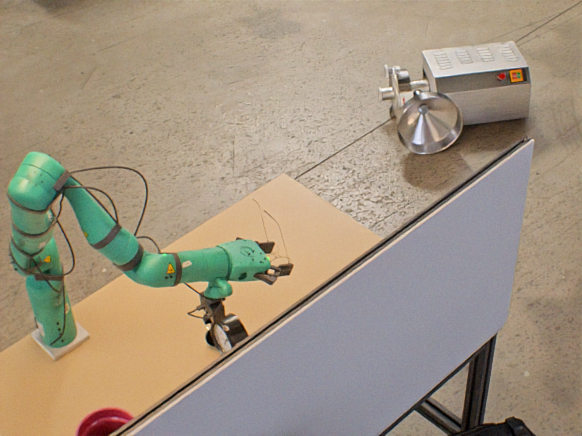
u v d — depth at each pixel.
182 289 2.700
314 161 4.216
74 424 2.365
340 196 4.059
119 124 4.382
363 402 2.239
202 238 2.846
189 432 1.782
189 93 4.556
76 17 5.027
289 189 3.006
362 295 2.010
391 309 2.129
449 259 2.220
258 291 2.701
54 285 2.395
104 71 4.677
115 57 4.764
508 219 2.350
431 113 4.284
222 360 1.788
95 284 3.678
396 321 2.172
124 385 2.457
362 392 2.212
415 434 3.219
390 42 4.884
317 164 4.202
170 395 1.723
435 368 2.441
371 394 2.249
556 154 4.276
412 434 3.219
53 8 5.091
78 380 2.463
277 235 2.861
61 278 2.388
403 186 4.109
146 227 3.907
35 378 2.463
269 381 1.902
